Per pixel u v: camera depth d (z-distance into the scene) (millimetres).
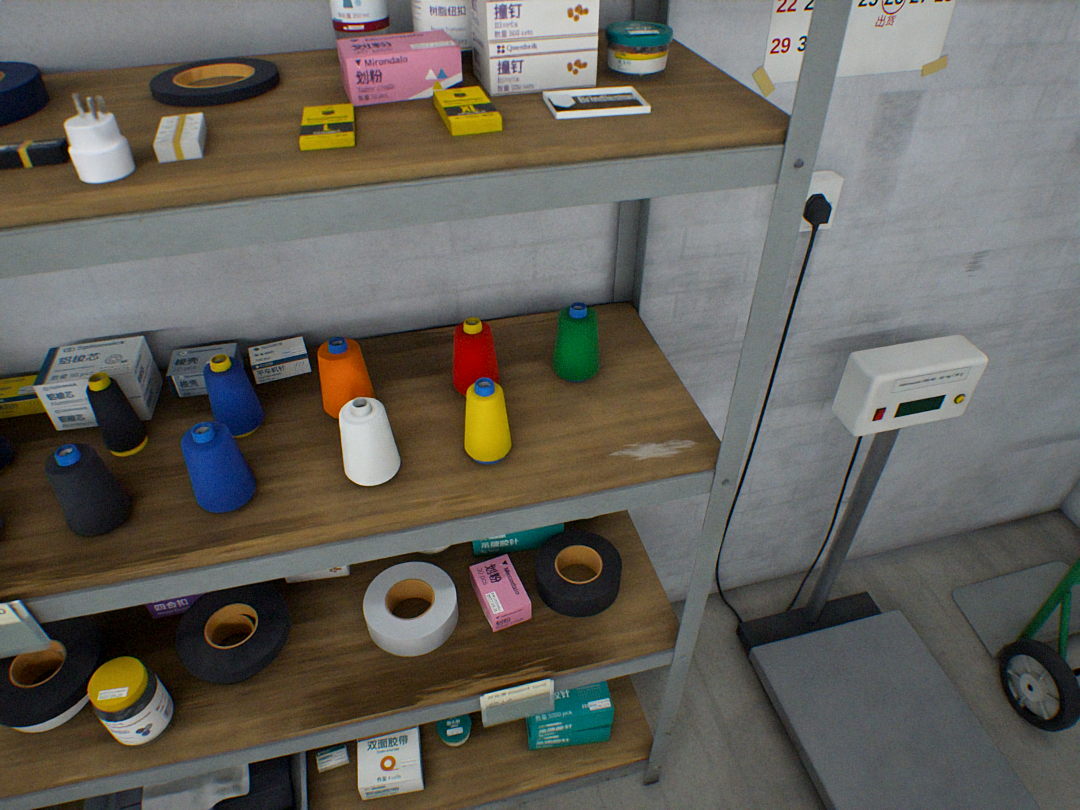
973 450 1804
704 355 1366
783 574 1945
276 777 1403
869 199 1233
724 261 1240
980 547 2022
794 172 674
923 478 1825
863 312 1400
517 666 1170
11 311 985
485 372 990
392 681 1149
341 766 1456
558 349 1022
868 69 1078
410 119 672
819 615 1768
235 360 923
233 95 709
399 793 1415
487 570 1258
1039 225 1372
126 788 1061
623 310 1190
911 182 1232
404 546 871
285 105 705
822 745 1505
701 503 1653
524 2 674
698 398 1435
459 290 1147
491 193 617
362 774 1392
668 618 1237
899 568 1970
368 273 1089
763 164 664
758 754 1592
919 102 1136
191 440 810
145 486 895
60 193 557
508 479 905
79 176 573
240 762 1090
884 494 1825
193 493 886
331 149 617
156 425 980
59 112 703
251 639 1121
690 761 1582
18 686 1055
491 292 1164
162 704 1060
